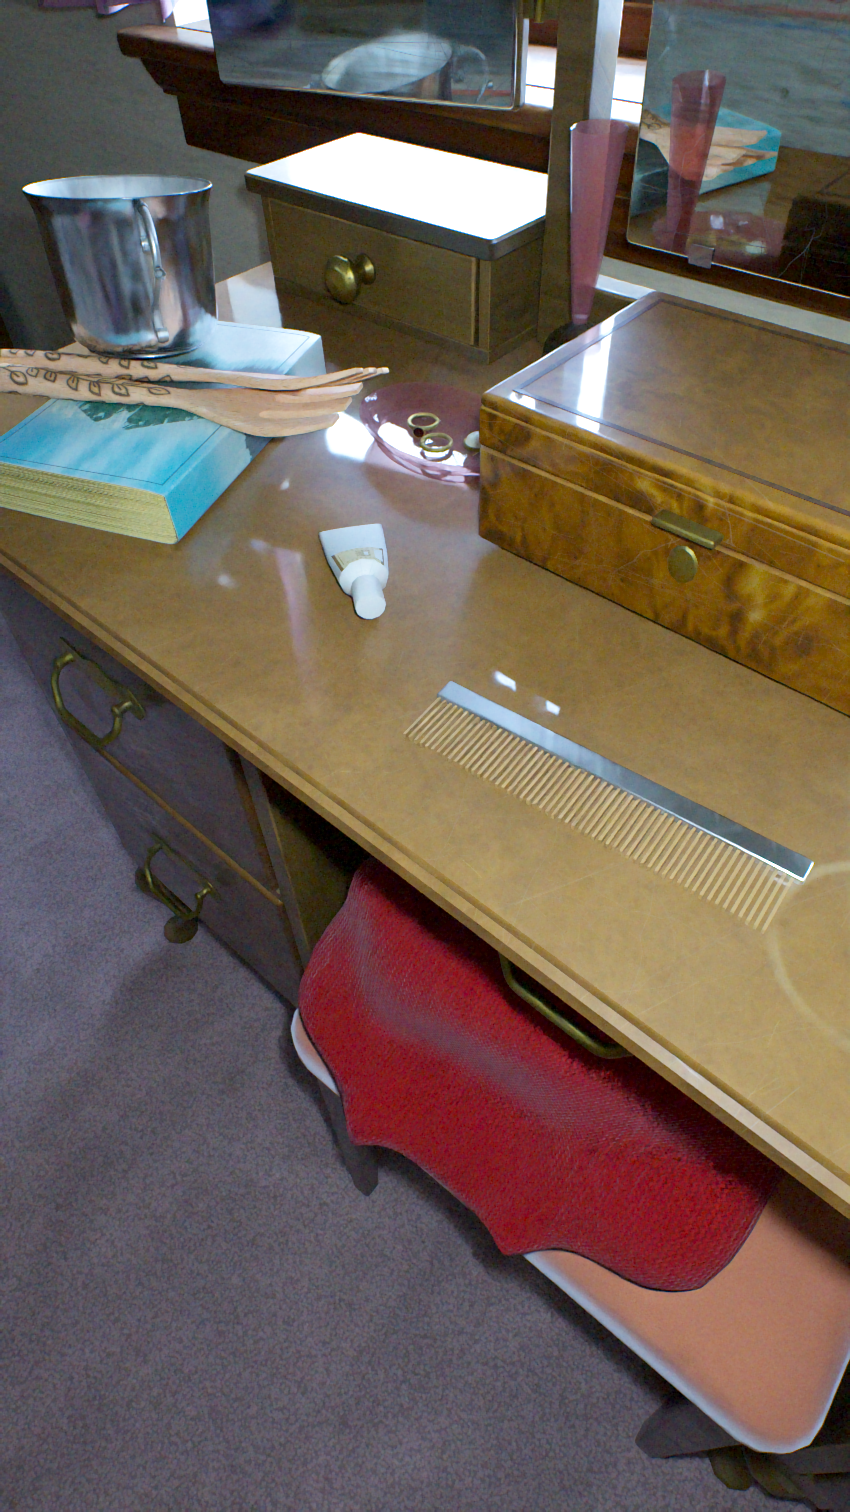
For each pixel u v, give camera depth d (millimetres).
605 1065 491
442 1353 853
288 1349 860
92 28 1037
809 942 323
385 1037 580
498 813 368
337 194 637
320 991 593
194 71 917
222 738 415
